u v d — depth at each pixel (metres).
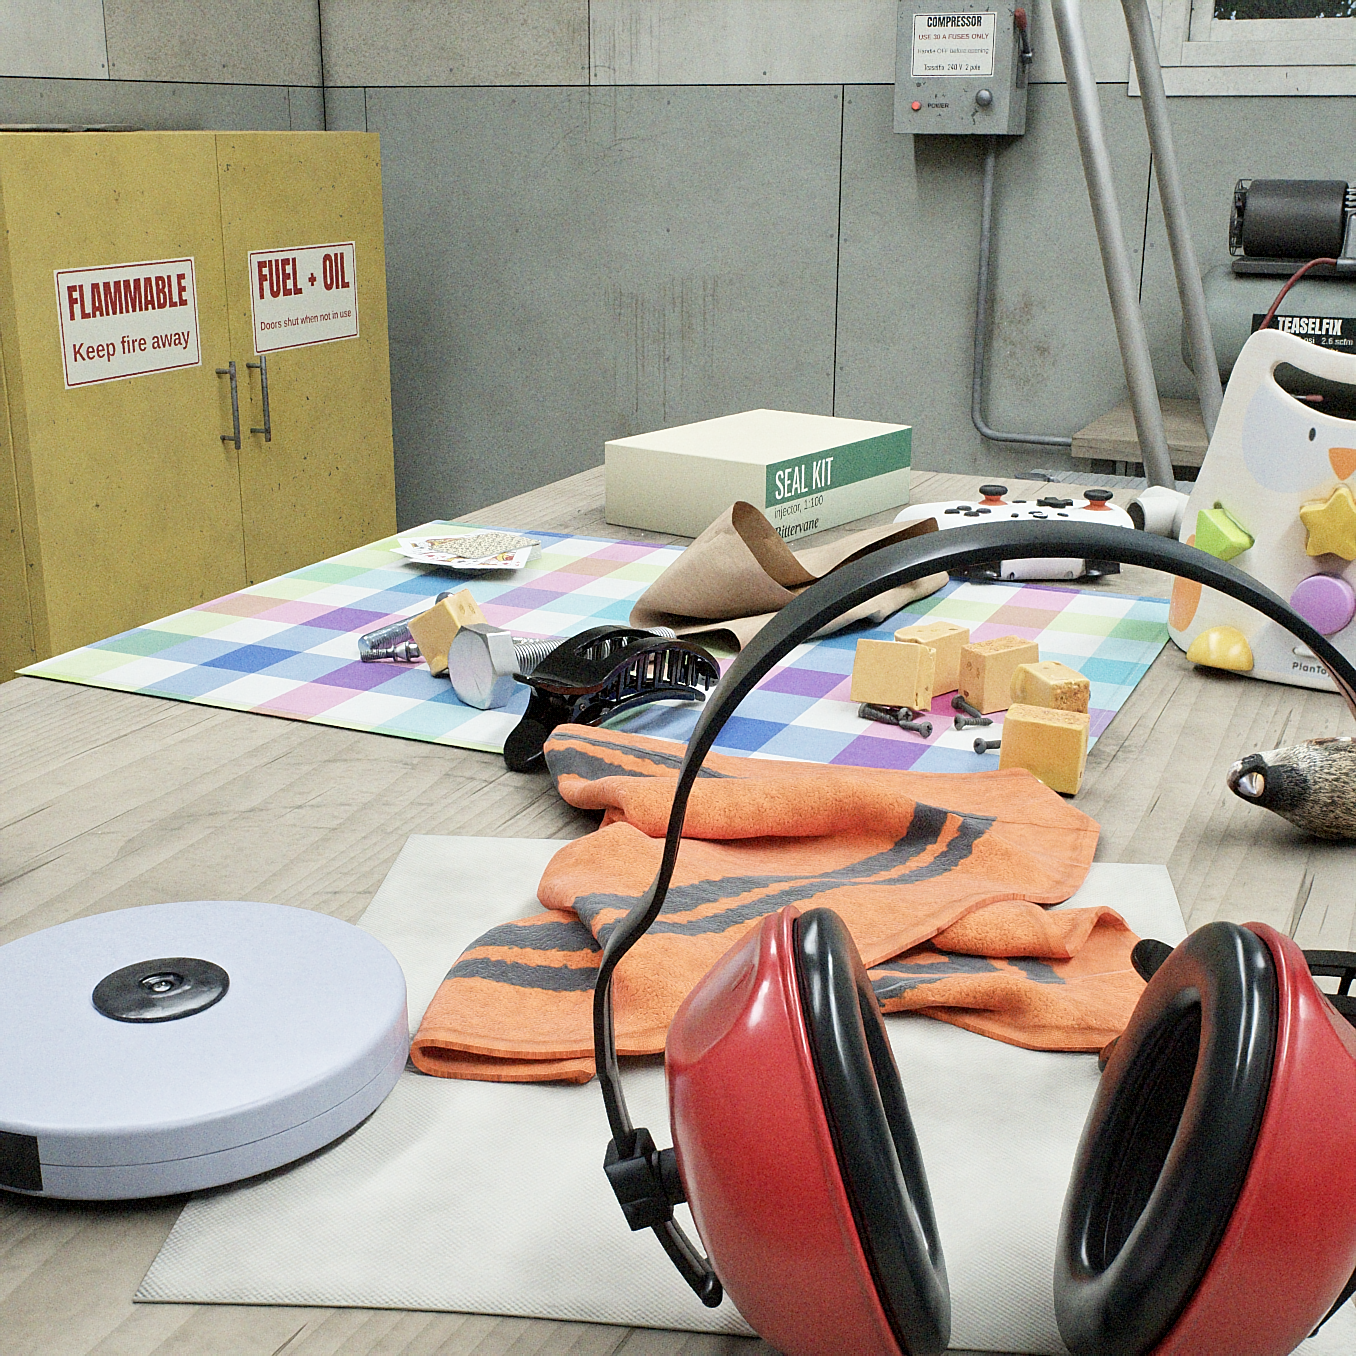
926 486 1.432
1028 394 3.807
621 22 3.964
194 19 3.884
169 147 3.199
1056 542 0.353
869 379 3.947
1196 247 3.584
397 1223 0.468
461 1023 0.550
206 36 3.926
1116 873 0.689
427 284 4.355
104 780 0.786
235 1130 0.472
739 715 0.870
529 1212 0.473
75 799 0.764
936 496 1.394
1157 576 1.149
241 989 0.530
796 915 0.408
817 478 1.253
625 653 0.816
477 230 4.257
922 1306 0.378
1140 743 0.839
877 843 0.700
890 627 1.024
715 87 3.914
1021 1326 0.429
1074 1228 0.423
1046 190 3.677
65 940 0.564
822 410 4.013
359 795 0.770
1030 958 0.614
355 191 3.726
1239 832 0.734
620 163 4.056
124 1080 0.481
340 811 0.752
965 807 0.747
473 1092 0.533
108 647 0.979
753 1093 0.370
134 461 3.221
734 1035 0.376
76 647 3.147
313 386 3.680
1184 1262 0.364
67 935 0.568
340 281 3.718
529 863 0.696
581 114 4.064
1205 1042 0.376
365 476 3.894
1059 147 3.643
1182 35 3.477
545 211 4.168
